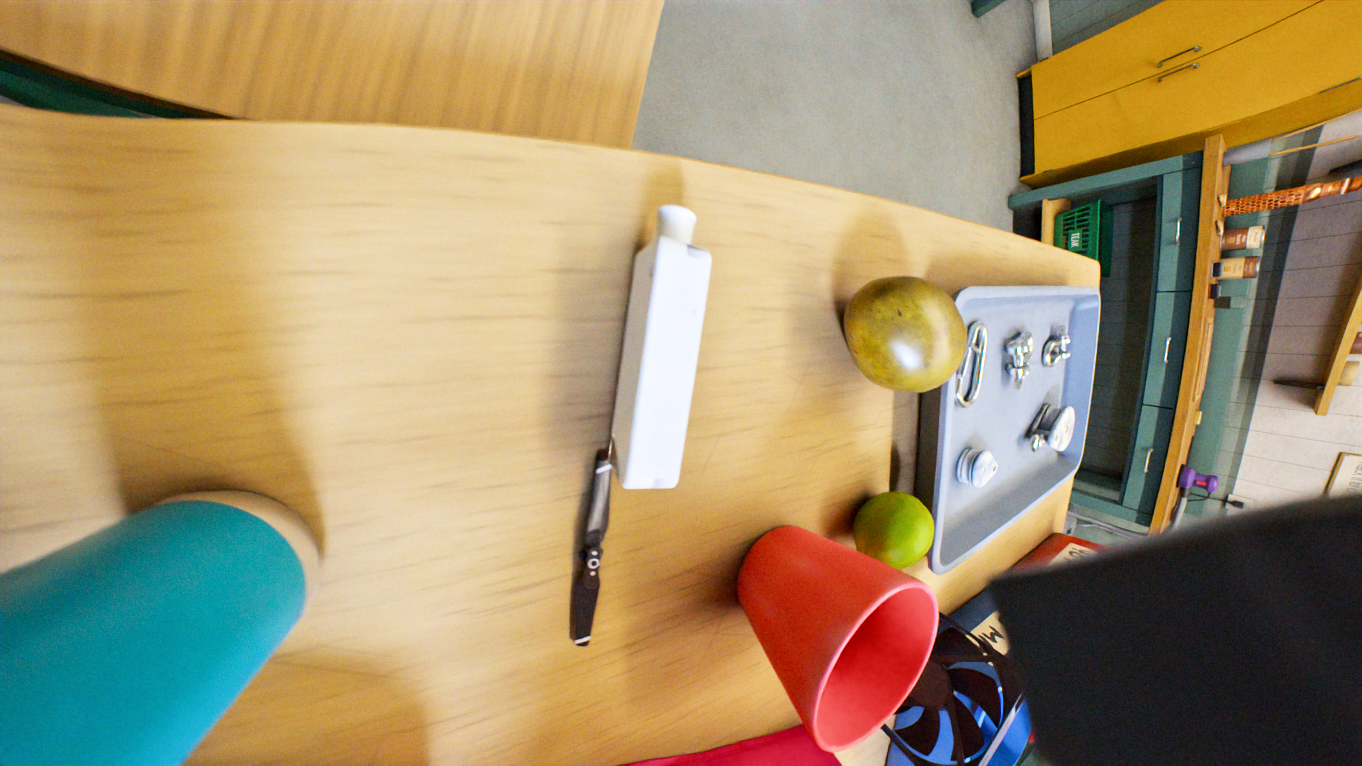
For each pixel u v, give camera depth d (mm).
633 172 175
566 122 259
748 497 237
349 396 141
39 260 93
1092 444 1927
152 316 109
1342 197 1037
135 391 109
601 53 260
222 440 124
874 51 1281
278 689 142
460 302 153
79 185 94
